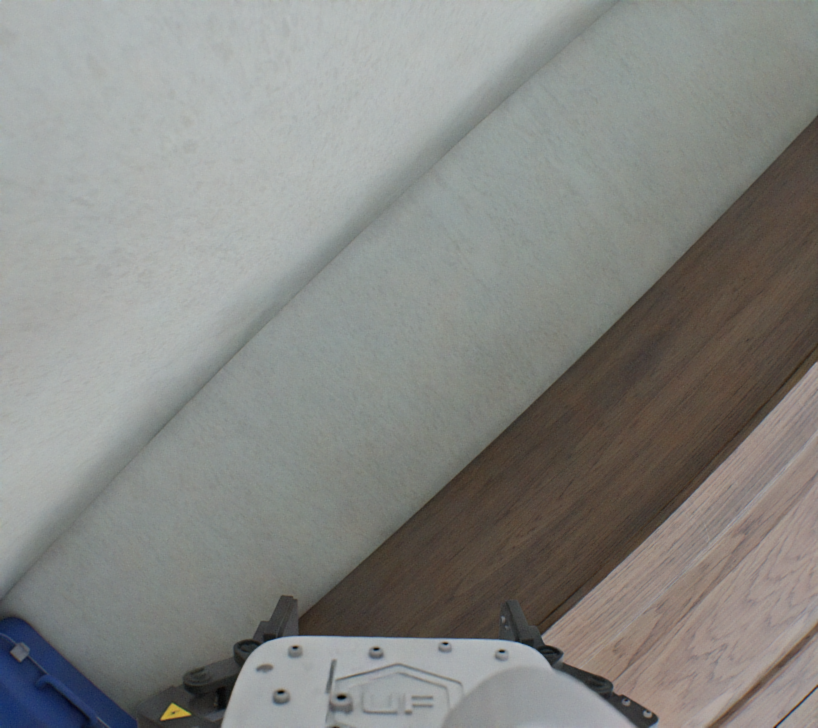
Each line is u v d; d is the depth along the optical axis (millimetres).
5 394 296
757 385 644
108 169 206
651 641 610
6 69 124
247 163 324
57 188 187
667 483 639
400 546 1107
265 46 223
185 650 1202
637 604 602
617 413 869
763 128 1176
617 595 599
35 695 976
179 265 379
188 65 191
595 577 609
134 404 665
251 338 1140
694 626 611
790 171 1055
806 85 1173
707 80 1159
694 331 877
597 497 730
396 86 432
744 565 608
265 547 1191
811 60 1169
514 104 1139
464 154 1142
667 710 620
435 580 885
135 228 271
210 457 1166
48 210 193
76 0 124
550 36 833
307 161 419
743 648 619
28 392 326
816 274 715
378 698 164
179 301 456
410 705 159
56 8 121
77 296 278
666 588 604
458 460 1200
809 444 607
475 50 532
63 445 518
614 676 611
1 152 147
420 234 1152
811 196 899
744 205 1116
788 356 636
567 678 90
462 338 1177
